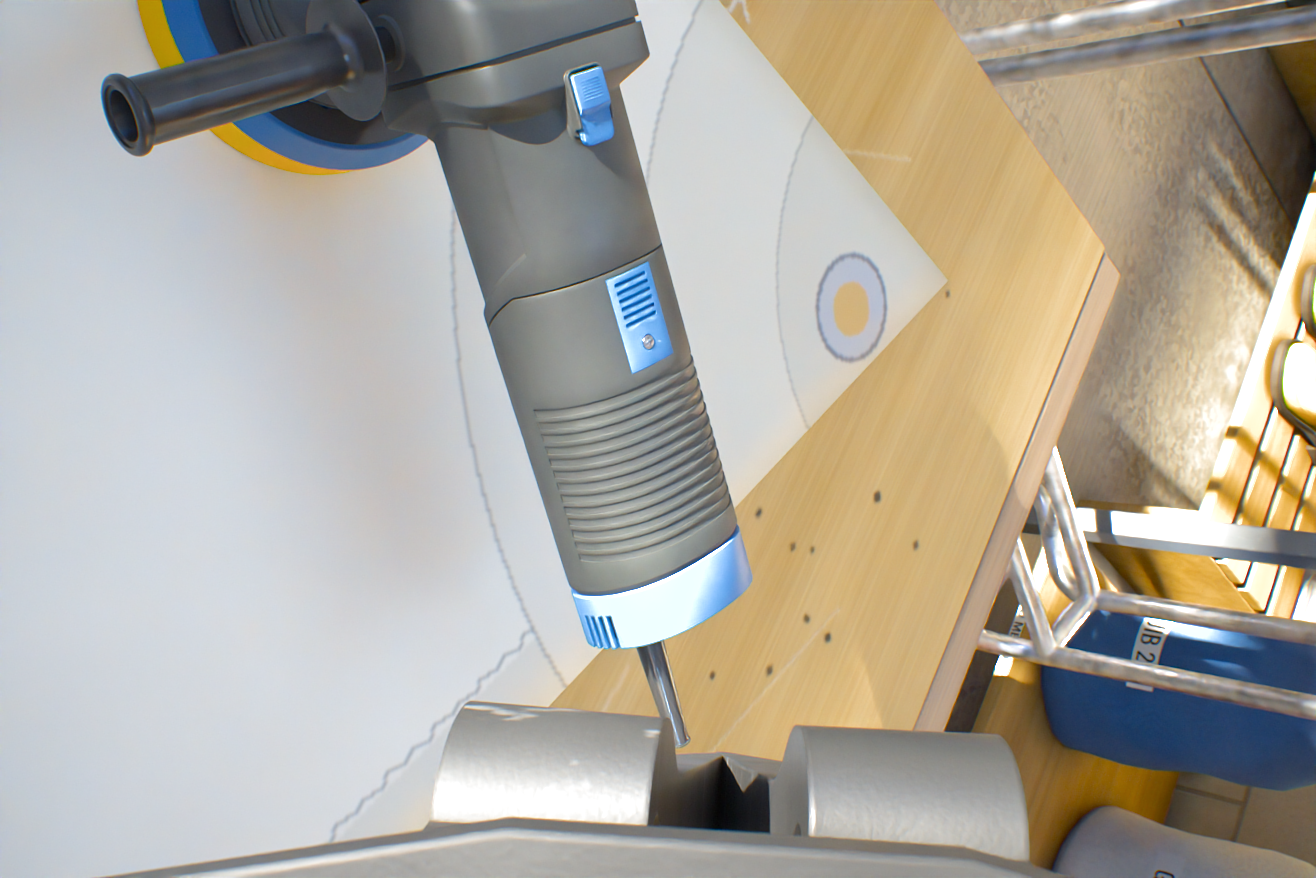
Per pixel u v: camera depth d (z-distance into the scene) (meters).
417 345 0.446
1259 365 2.126
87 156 0.374
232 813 0.411
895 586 0.618
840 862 0.083
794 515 0.571
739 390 0.545
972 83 0.639
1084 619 1.713
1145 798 2.149
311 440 0.422
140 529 0.388
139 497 0.388
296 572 0.421
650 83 0.507
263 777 0.417
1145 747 1.818
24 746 0.370
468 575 0.463
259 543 0.413
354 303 0.430
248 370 0.408
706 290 0.531
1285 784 1.733
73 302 0.373
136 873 0.087
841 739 0.127
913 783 0.123
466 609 0.463
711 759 0.178
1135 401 2.307
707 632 0.540
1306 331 2.227
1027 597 1.637
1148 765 1.864
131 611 0.388
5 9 0.358
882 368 0.604
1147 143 2.294
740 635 0.553
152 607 0.392
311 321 0.421
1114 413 2.264
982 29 1.398
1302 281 2.208
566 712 0.130
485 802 0.123
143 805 0.393
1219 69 2.447
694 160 0.523
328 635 0.429
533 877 0.083
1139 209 2.287
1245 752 1.724
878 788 0.123
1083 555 1.708
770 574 0.563
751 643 0.557
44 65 0.365
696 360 0.529
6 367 0.363
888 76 0.598
